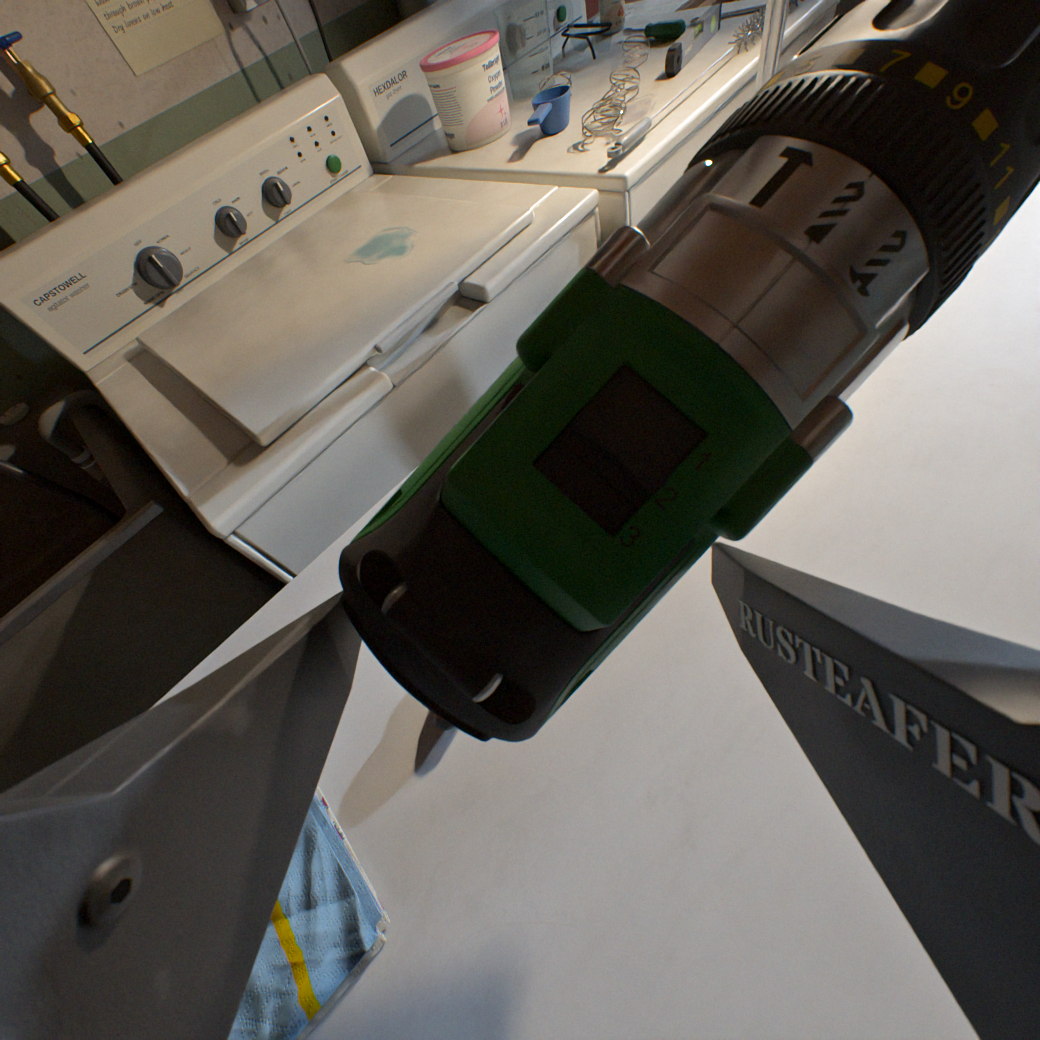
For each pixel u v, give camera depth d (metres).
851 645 0.060
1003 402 0.403
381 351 0.558
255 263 0.817
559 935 0.285
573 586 0.070
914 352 0.457
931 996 0.234
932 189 0.071
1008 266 0.486
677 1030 0.250
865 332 0.071
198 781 0.061
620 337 0.072
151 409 0.651
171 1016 0.056
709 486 0.071
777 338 0.069
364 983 0.296
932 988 0.236
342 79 0.902
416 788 0.353
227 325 0.698
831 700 0.066
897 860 0.059
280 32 0.973
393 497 0.092
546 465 0.073
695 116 0.728
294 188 0.892
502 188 0.760
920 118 0.071
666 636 0.367
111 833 0.051
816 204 0.072
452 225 0.685
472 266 0.614
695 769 0.314
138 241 0.764
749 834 0.287
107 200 0.736
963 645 0.053
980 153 0.072
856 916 0.256
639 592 0.073
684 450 0.072
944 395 0.421
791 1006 0.244
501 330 0.655
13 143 0.788
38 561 0.957
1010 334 0.439
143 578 0.646
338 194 0.954
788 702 0.077
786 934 0.260
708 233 0.072
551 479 0.073
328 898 0.321
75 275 0.729
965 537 0.350
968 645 0.053
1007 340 0.436
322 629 0.089
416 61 0.951
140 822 0.054
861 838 0.065
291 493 0.525
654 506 0.071
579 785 0.326
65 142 0.828
